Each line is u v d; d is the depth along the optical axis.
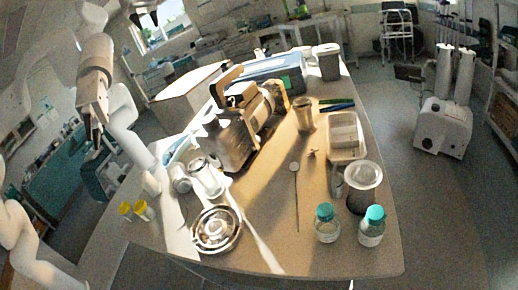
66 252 1.506
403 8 2.128
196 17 3.157
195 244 0.381
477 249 0.563
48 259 0.858
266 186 0.475
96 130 0.252
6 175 1.396
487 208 0.676
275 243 0.352
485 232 0.592
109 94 0.641
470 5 0.969
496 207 0.632
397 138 1.445
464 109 0.921
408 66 1.418
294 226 0.369
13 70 1.317
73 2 1.411
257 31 2.659
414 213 0.945
